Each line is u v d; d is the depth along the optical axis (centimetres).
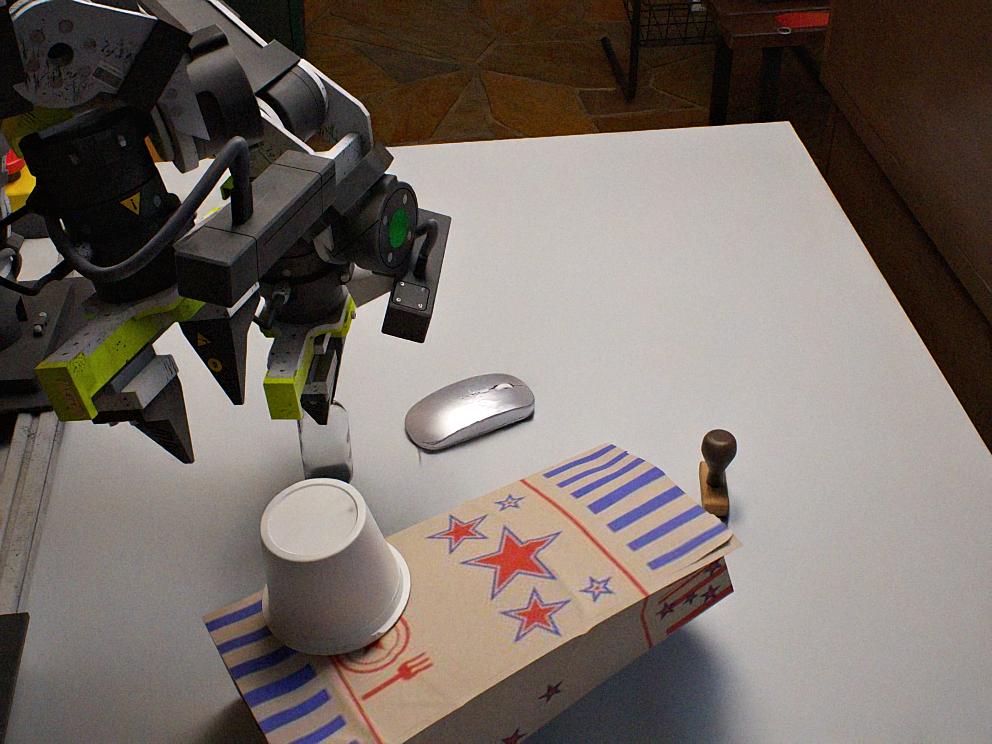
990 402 126.6
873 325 122.7
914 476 106.8
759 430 111.3
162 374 71.5
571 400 114.6
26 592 96.8
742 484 106.2
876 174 149.4
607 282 128.4
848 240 133.9
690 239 134.2
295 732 77.7
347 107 88.1
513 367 118.2
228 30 86.6
